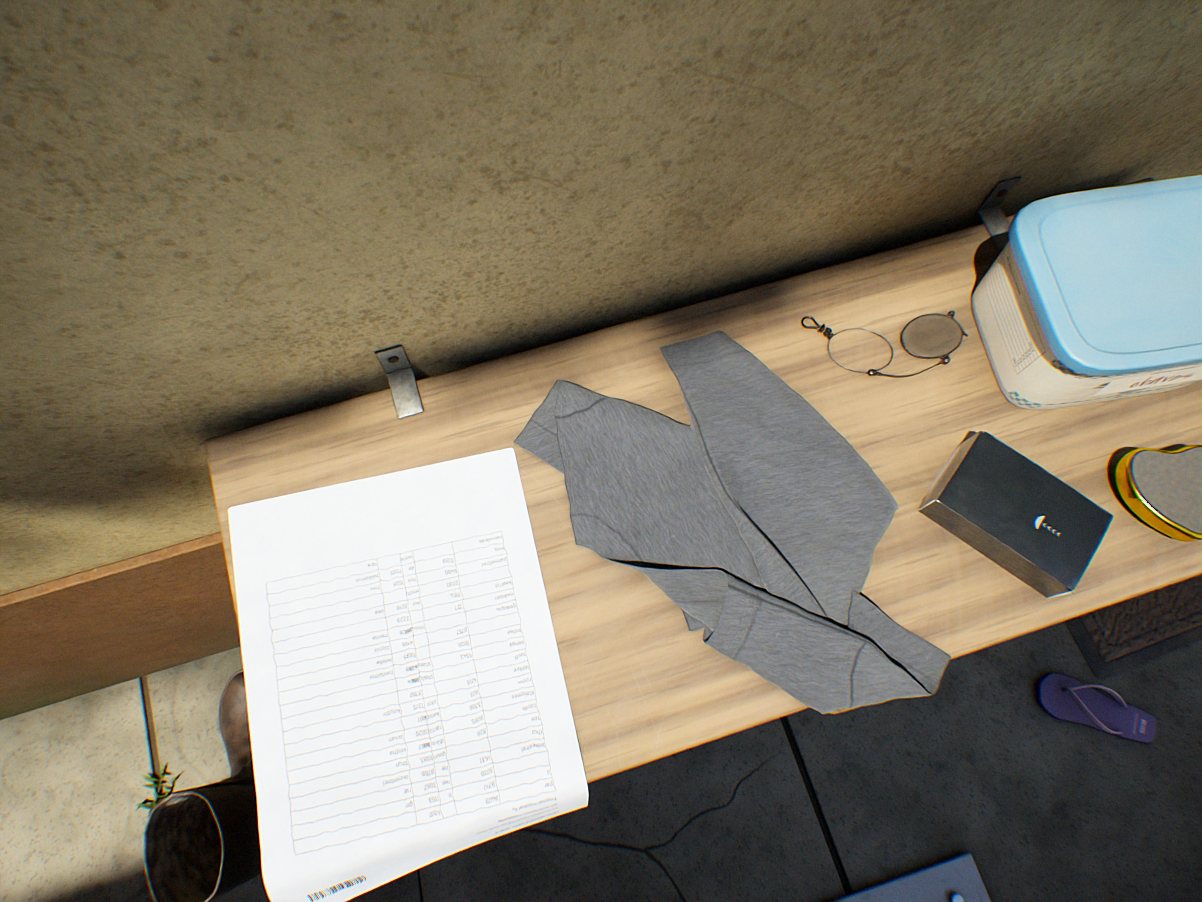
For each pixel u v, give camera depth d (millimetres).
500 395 630
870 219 646
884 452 619
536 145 444
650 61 411
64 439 578
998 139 591
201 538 843
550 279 580
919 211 659
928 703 1329
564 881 1238
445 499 602
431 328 592
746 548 576
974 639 575
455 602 577
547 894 1232
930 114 534
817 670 548
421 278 529
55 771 1277
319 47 344
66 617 916
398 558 587
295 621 572
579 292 611
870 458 617
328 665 563
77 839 1247
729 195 550
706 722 555
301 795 535
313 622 572
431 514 598
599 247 560
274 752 544
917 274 669
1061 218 568
